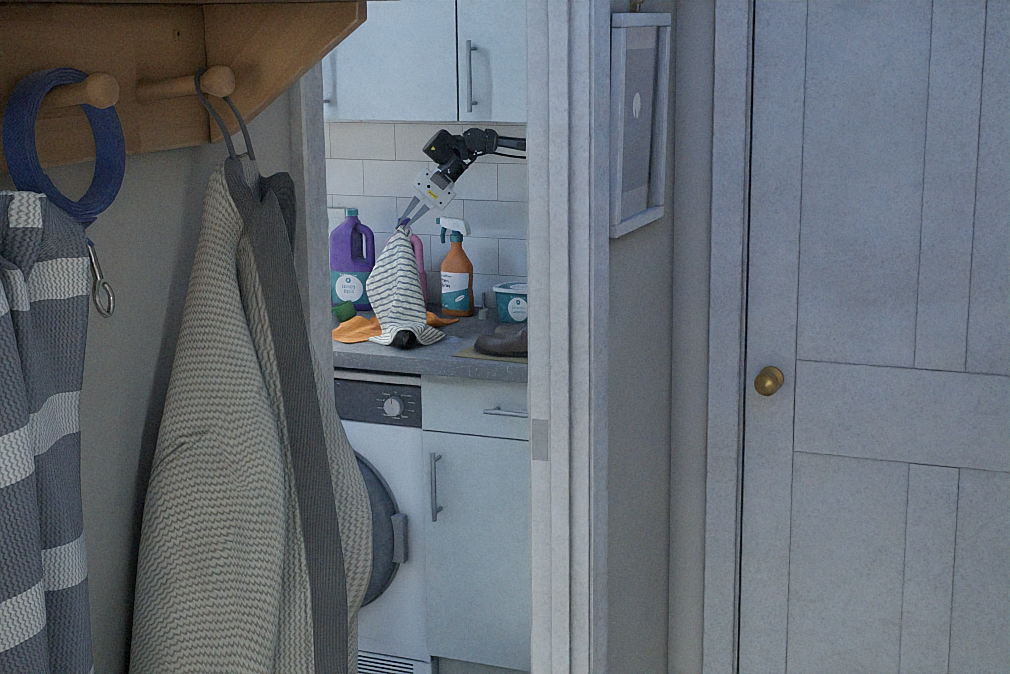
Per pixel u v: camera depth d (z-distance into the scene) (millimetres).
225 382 1138
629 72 2397
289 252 1135
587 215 2303
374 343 3519
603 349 2377
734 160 2690
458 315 3817
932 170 2577
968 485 2670
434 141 3468
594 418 2380
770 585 2852
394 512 3537
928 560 2723
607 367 2399
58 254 938
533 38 2276
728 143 2688
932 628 2747
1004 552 2671
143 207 1226
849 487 2755
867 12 2567
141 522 1255
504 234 3883
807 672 2864
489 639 3491
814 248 2688
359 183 4016
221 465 1144
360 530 1265
